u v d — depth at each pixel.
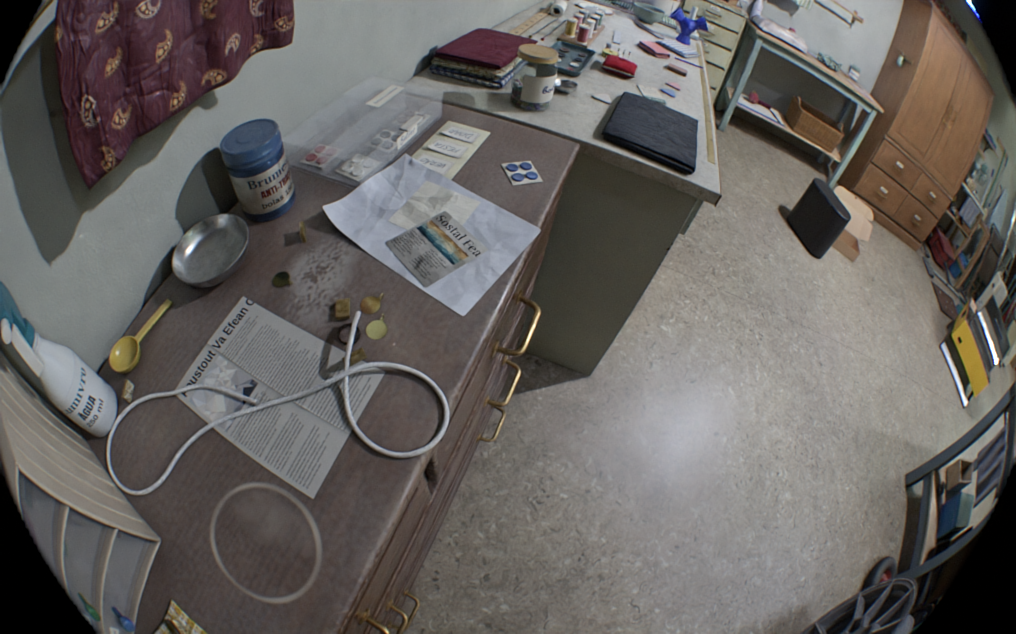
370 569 0.239
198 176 0.383
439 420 0.320
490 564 0.871
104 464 0.217
